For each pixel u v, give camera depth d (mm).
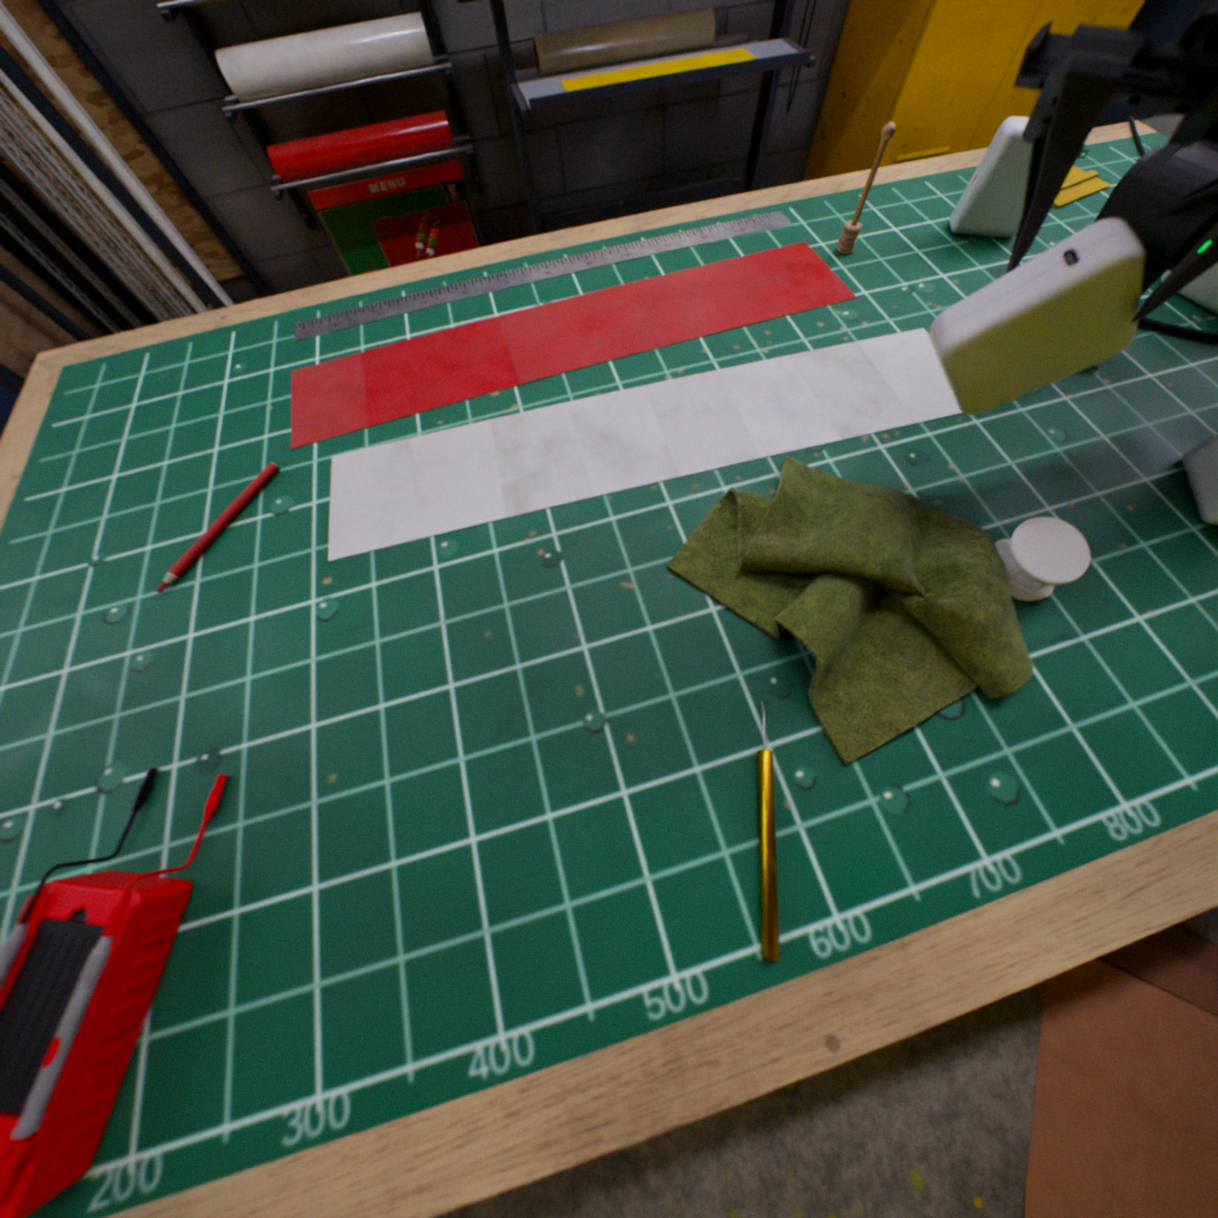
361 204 1663
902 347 426
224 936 251
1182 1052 832
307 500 381
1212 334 409
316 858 267
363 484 384
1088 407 386
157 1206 206
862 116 1636
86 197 1275
